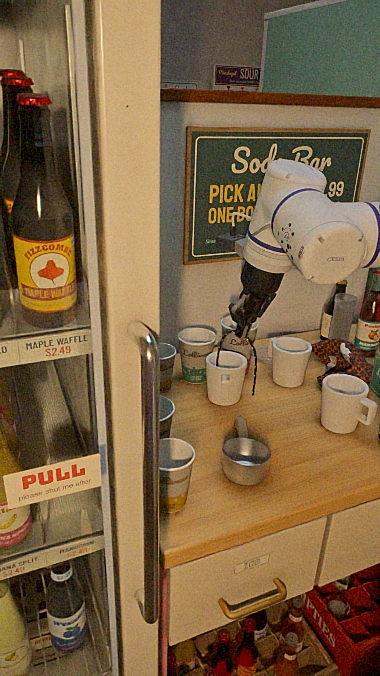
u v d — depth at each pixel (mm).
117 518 590
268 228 826
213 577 821
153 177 436
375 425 1051
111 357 496
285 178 778
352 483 888
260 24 3452
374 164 1367
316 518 875
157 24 388
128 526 597
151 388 465
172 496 792
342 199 1358
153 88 406
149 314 490
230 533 780
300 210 731
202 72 3430
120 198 432
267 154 1215
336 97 1231
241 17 3384
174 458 841
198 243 1240
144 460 504
